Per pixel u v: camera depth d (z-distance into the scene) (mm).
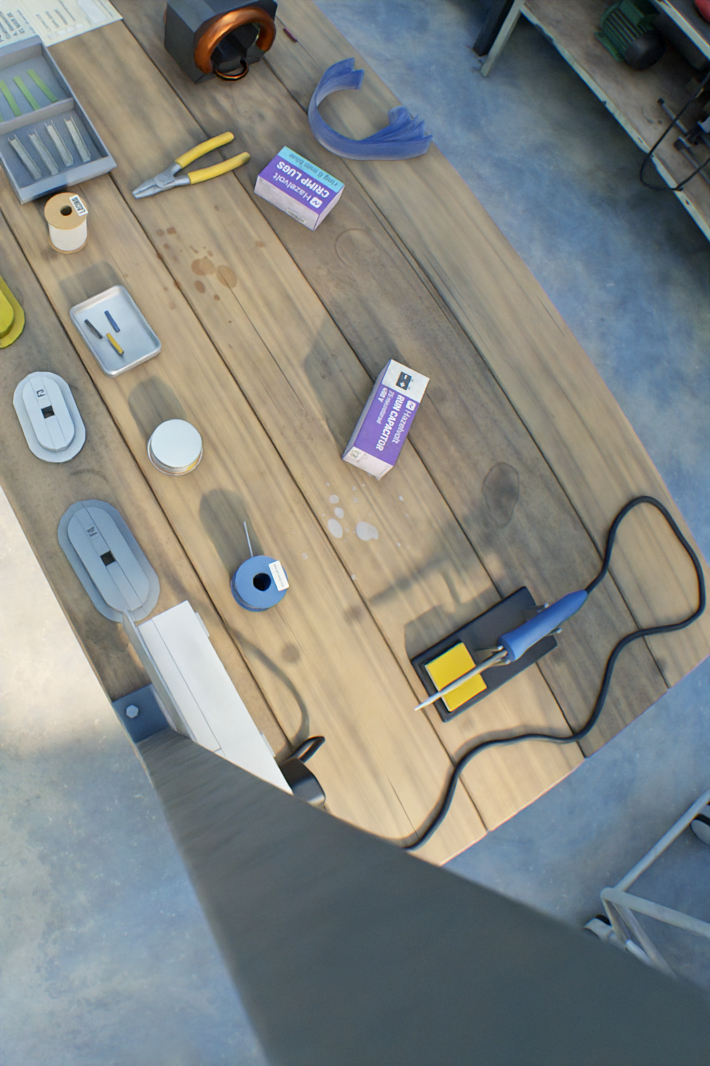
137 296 1021
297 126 1118
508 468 949
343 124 1122
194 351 997
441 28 2332
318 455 954
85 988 1444
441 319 1017
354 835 158
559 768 823
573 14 1928
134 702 848
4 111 1118
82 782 1604
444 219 1070
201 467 948
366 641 880
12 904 1509
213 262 1039
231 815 245
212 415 969
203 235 1053
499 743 829
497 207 2095
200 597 897
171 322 1010
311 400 977
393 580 903
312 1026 83
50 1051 1389
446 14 2357
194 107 1126
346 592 899
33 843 1557
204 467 948
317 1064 74
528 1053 57
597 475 946
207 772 367
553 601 893
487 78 2263
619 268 2042
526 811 1566
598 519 927
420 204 1077
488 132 2187
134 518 927
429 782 823
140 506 931
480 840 1548
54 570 906
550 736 831
